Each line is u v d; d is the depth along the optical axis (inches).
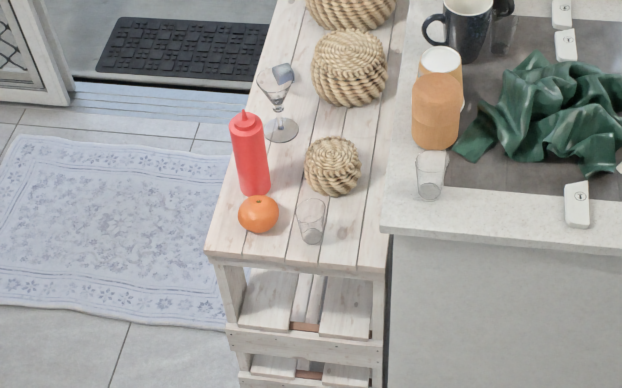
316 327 61.67
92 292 87.06
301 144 59.44
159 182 96.70
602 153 49.11
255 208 53.28
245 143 52.12
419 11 60.20
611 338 54.27
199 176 96.99
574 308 52.27
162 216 93.37
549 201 48.24
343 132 60.02
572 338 55.02
